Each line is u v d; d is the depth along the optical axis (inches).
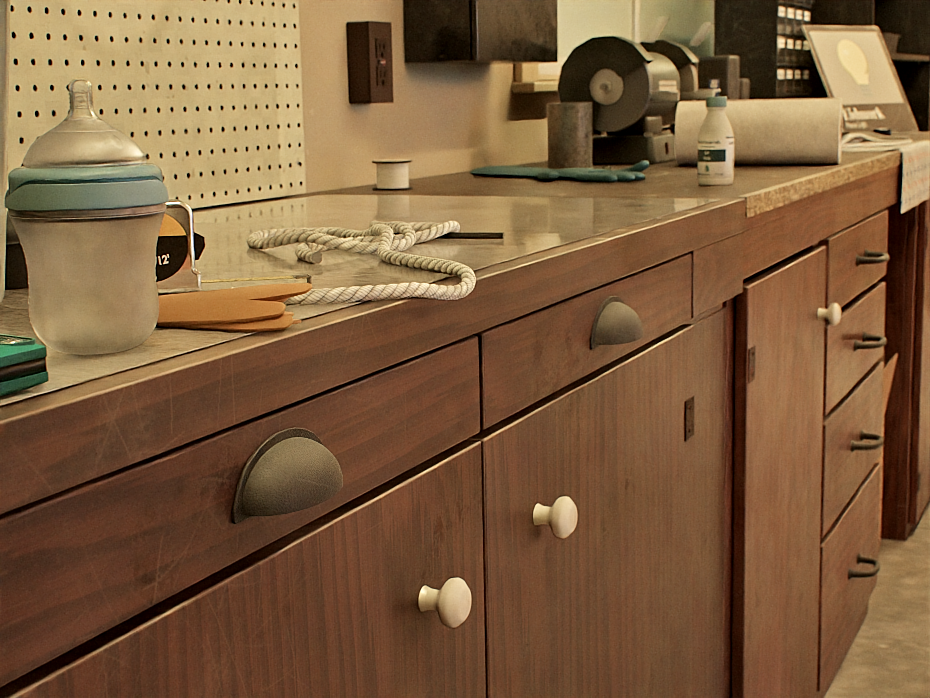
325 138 80.98
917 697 100.09
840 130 96.50
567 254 48.05
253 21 71.94
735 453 73.16
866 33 155.18
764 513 77.35
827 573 95.04
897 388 132.29
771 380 77.21
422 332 38.52
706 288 64.21
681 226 59.90
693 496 67.05
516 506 45.58
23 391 26.36
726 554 73.26
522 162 106.96
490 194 75.38
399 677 38.72
